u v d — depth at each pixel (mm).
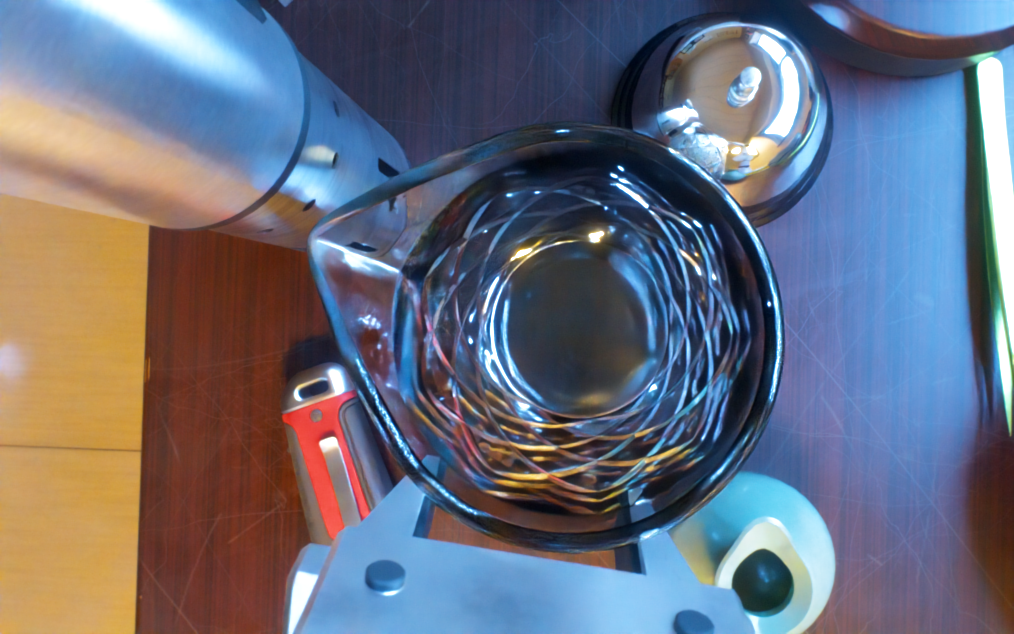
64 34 121
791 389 339
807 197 339
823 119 307
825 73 340
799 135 294
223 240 356
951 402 334
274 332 353
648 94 306
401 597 129
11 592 1140
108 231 1139
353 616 123
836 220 339
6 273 1148
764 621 283
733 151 292
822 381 338
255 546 352
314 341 352
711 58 291
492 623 127
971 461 333
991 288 328
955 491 334
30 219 1147
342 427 331
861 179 338
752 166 295
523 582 137
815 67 298
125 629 1128
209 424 355
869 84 339
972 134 336
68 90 128
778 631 280
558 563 144
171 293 357
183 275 357
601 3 347
